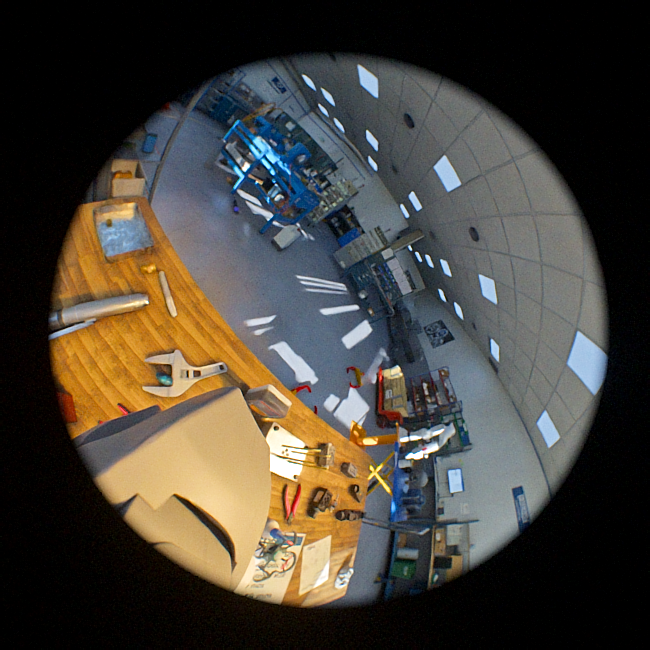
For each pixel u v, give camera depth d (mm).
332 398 2045
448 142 1012
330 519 361
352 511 404
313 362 2033
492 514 931
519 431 1696
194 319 340
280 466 323
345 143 4263
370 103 1370
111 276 166
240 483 50
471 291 3216
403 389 3374
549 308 917
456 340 4973
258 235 2056
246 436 75
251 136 1236
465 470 1959
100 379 119
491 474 1538
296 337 1953
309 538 268
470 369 3773
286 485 332
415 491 1032
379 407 2887
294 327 1996
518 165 456
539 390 1285
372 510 1574
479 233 1801
